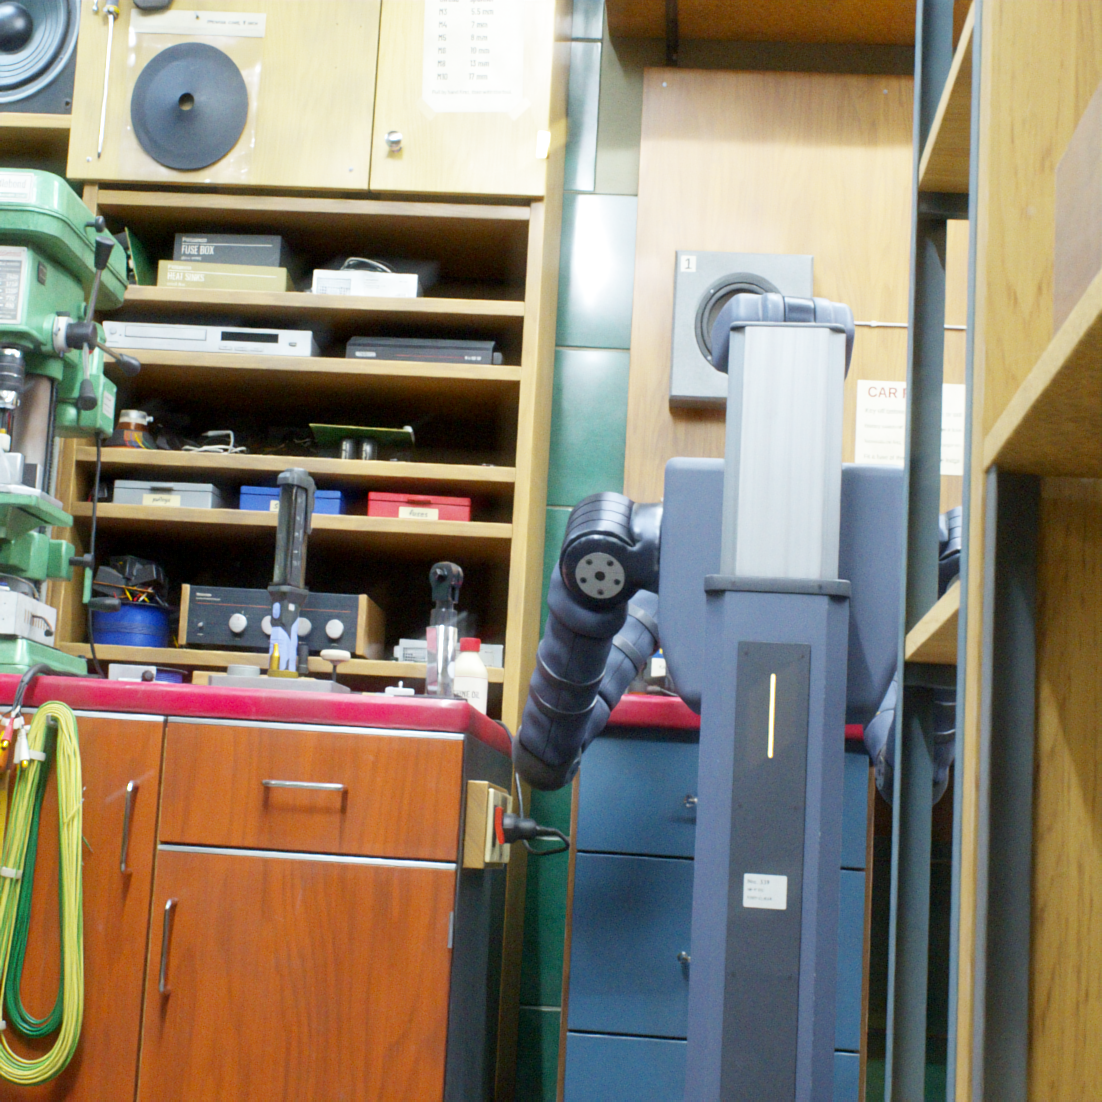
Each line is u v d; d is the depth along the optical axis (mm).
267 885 2483
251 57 3360
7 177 2723
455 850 2471
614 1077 2853
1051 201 1174
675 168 3650
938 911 3450
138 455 3303
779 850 2150
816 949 2132
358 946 2464
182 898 2488
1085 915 1117
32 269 2747
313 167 3325
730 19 3600
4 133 3433
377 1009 2451
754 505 2224
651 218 3640
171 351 3324
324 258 3600
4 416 2755
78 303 2913
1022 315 1166
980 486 1155
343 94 3339
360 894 2472
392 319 3360
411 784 2486
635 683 2966
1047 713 1133
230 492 3520
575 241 3666
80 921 2451
